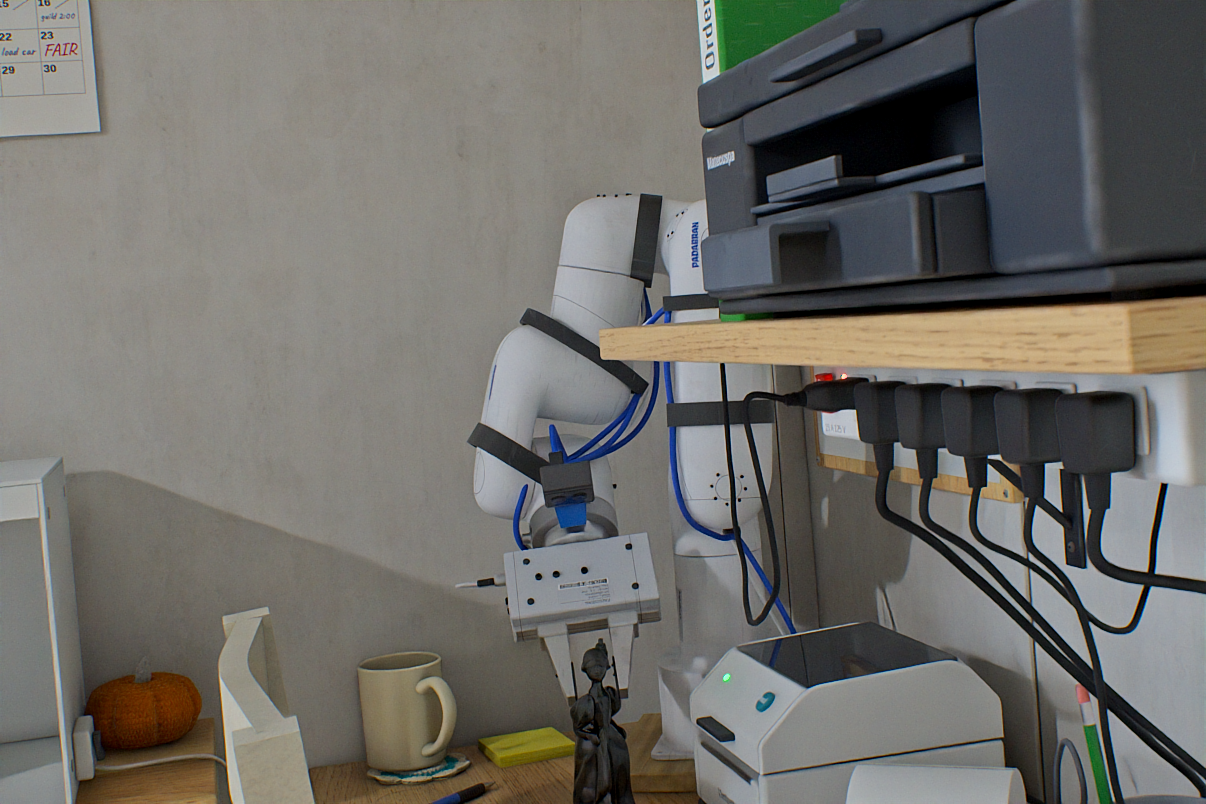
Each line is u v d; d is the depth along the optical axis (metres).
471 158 1.581
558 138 1.602
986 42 0.556
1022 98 0.535
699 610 1.409
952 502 1.350
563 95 1.602
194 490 1.522
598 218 1.392
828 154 0.816
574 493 1.322
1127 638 1.106
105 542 1.504
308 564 1.550
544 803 1.357
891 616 1.494
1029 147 0.534
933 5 0.592
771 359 0.792
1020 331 0.550
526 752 1.485
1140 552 1.081
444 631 1.583
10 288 1.479
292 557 1.546
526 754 1.484
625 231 1.391
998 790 1.016
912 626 1.450
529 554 1.361
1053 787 1.225
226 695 0.947
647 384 1.432
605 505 1.383
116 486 1.505
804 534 1.668
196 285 1.519
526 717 1.604
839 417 0.961
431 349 1.575
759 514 1.660
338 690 1.559
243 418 1.532
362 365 1.559
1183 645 1.042
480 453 1.402
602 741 1.272
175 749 1.400
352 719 1.562
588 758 1.273
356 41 1.552
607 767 1.263
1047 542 1.201
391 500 1.568
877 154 0.823
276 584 1.542
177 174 1.513
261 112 1.531
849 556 1.581
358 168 1.554
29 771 1.349
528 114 1.594
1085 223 0.505
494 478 1.382
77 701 1.376
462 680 1.588
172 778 1.306
